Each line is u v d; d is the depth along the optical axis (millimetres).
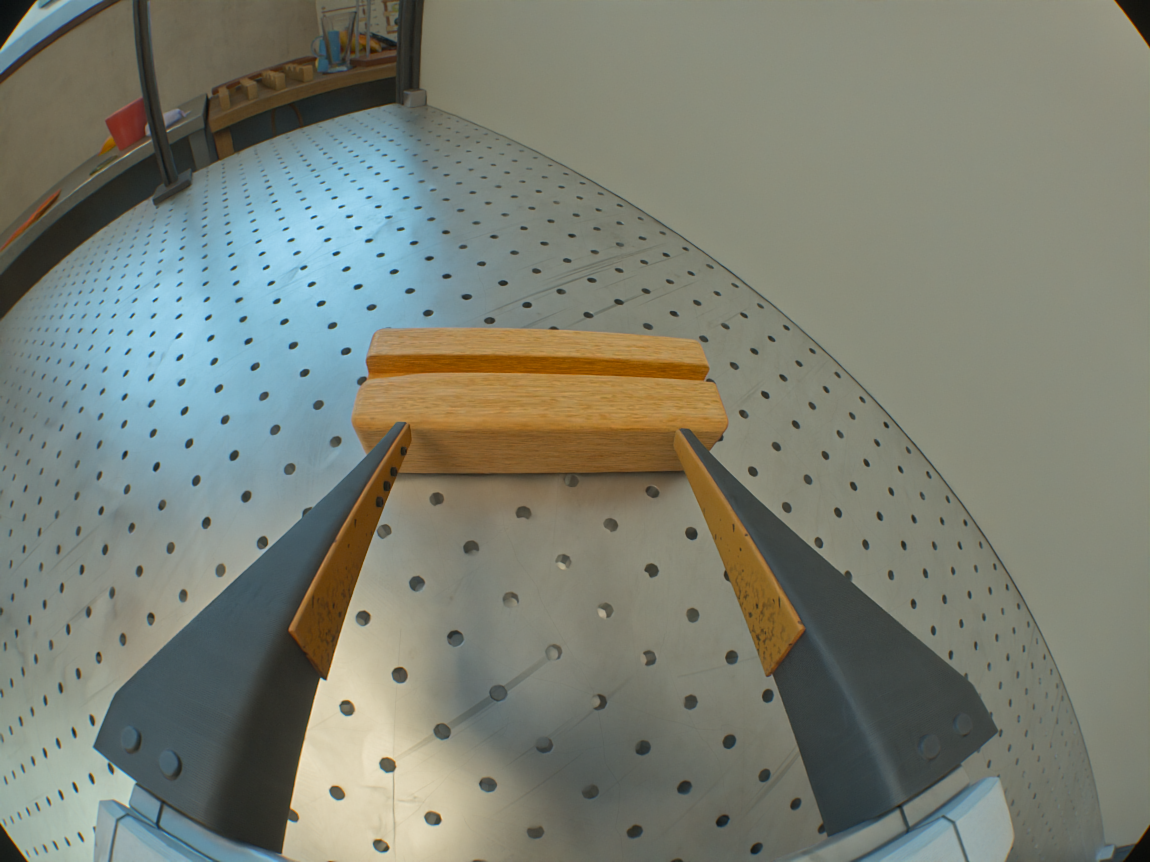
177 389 166
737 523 90
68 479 115
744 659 147
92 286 197
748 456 204
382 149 359
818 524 188
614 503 178
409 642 133
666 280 278
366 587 140
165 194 285
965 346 178
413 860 85
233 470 152
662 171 294
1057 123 56
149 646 97
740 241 279
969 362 180
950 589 177
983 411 182
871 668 50
